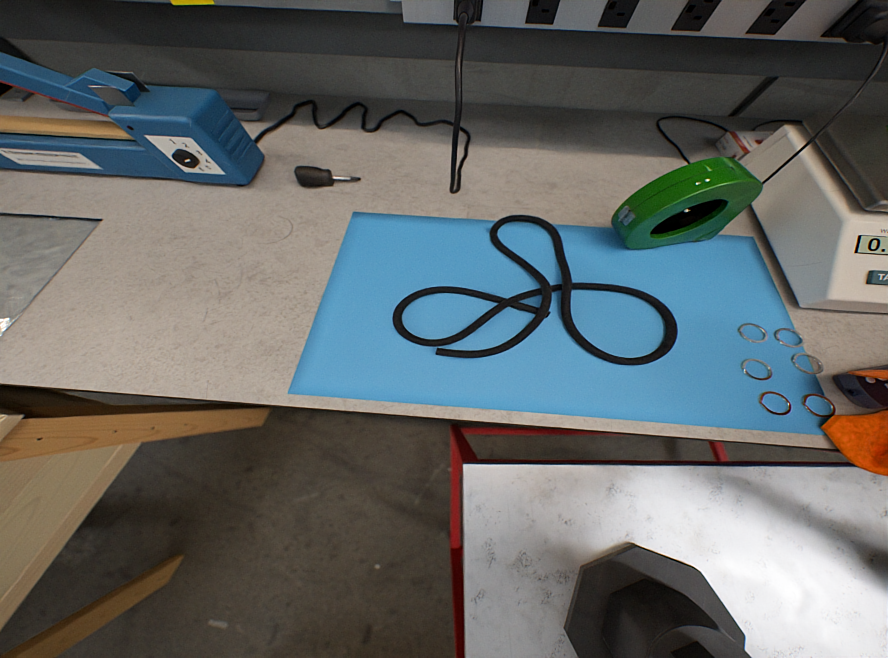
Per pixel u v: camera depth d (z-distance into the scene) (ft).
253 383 1.009
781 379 1.029
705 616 1.046
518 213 1.379
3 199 1.385
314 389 0.996
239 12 1.438
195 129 1.110
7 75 1.033
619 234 1.190
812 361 1.066
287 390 1.000
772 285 1.205
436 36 1.472
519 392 0.999
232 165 1.289
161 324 1.105
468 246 1.280
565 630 1.144
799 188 1.175
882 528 1.317
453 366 1.037
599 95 1.702
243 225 1.328
